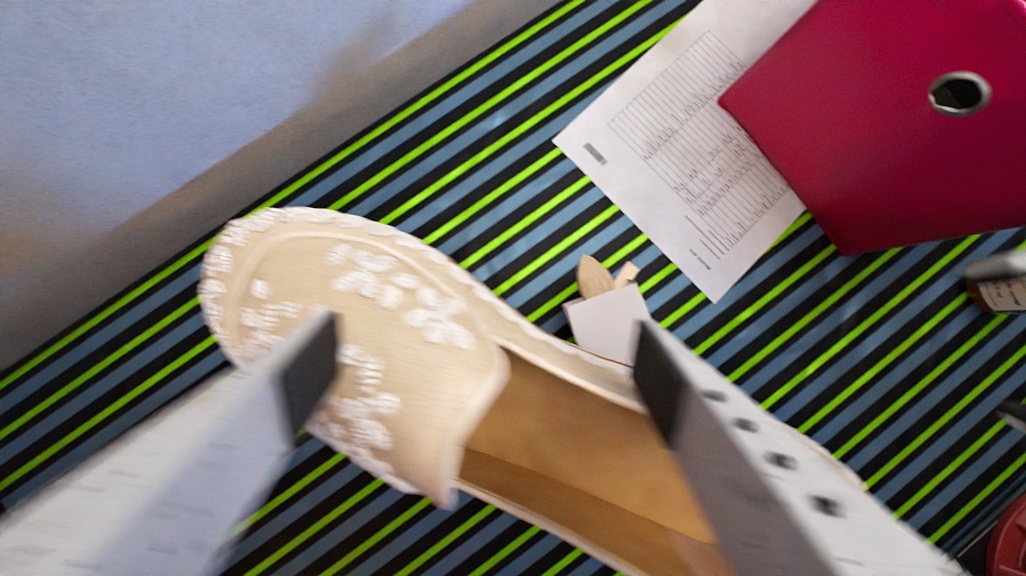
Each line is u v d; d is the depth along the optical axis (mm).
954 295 523
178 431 68
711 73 540
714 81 540
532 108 529
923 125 349
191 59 385
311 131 578
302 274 142
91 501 54
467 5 548
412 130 522
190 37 367
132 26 331
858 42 348
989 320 521
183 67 387
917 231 418
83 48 323
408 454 102
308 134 580
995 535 466
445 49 600
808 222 526
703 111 535
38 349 485
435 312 123
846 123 406
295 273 143
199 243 502
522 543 481
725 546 75
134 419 481
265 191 633
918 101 340
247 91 455
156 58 365
